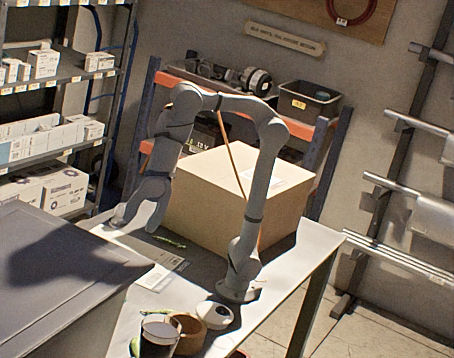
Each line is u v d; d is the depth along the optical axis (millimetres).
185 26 4047
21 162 3242
